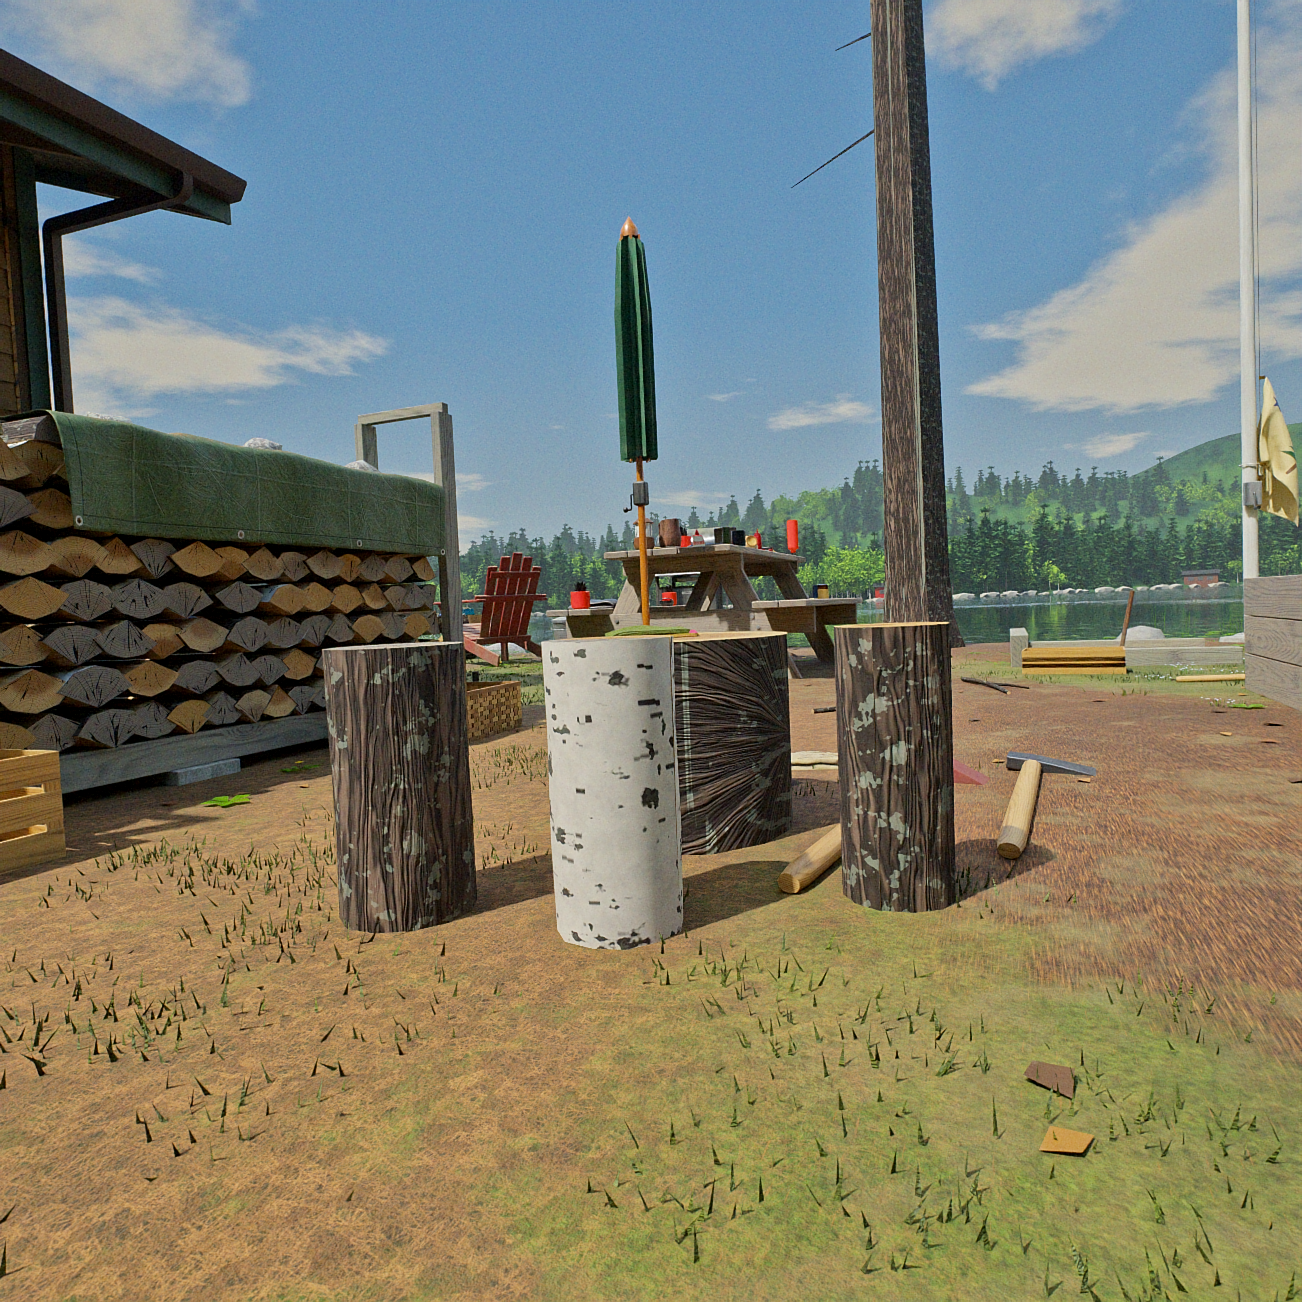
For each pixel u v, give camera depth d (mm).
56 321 4384
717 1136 667
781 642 1531
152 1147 684
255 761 2607
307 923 1180
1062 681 3905
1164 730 2458
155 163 3904
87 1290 539
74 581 2039
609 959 1014
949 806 1143
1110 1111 677
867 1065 759
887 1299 505
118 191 4532
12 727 1900
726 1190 605
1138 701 3107
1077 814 1579
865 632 1125
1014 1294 505
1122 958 956
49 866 1527
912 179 6537
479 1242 565
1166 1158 619
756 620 4666
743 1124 681
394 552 3190
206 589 2465
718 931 1087
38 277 4370
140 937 1154
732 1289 517
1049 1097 668
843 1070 753
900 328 6631
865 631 1124
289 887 1345
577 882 1058
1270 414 5916
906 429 6651
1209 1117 664
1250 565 6032
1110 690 3480
